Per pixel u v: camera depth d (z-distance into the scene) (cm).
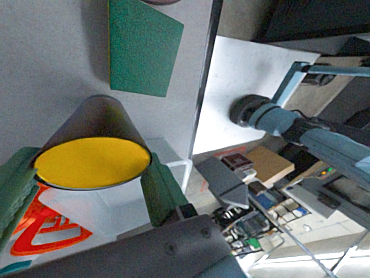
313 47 108.7
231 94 41.9
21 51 12.4
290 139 35.4
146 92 16.9
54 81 14.8
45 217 26.0
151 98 20.8
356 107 315.8
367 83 238.7
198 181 241.5
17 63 12.8
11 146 17.6
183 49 17.8
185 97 23.1
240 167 187.4
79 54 14.1
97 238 51.7
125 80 14.9
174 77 19.9
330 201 241.6
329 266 372.2
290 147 295.1
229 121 51.5
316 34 65.2
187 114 26.0
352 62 169.9
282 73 44.6
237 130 58.5
